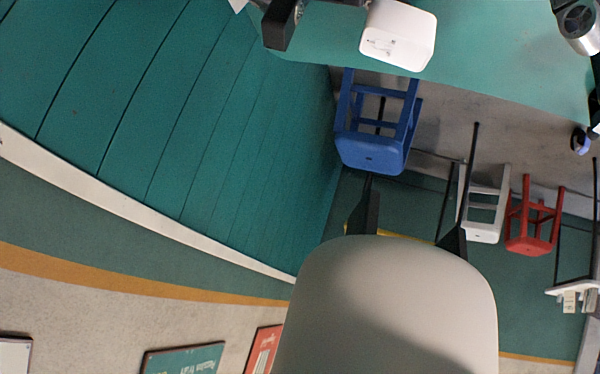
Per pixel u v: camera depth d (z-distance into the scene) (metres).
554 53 0.318
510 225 2.152
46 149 0.410
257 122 1.093
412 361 0.072
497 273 2.218
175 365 0.901
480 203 2.246
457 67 0.428
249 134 1.061
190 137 0.772
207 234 0.953
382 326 0.078
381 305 0.082
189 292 0.938
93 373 0.581
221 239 1.043
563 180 1.824
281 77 1.182
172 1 0.575
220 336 1.213
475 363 0.076
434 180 2.527
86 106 0.465
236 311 1.317
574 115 0.396
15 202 0.378
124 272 0.656
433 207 2.468
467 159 2.105
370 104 1.916
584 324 1.905
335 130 1.435
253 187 1.186
